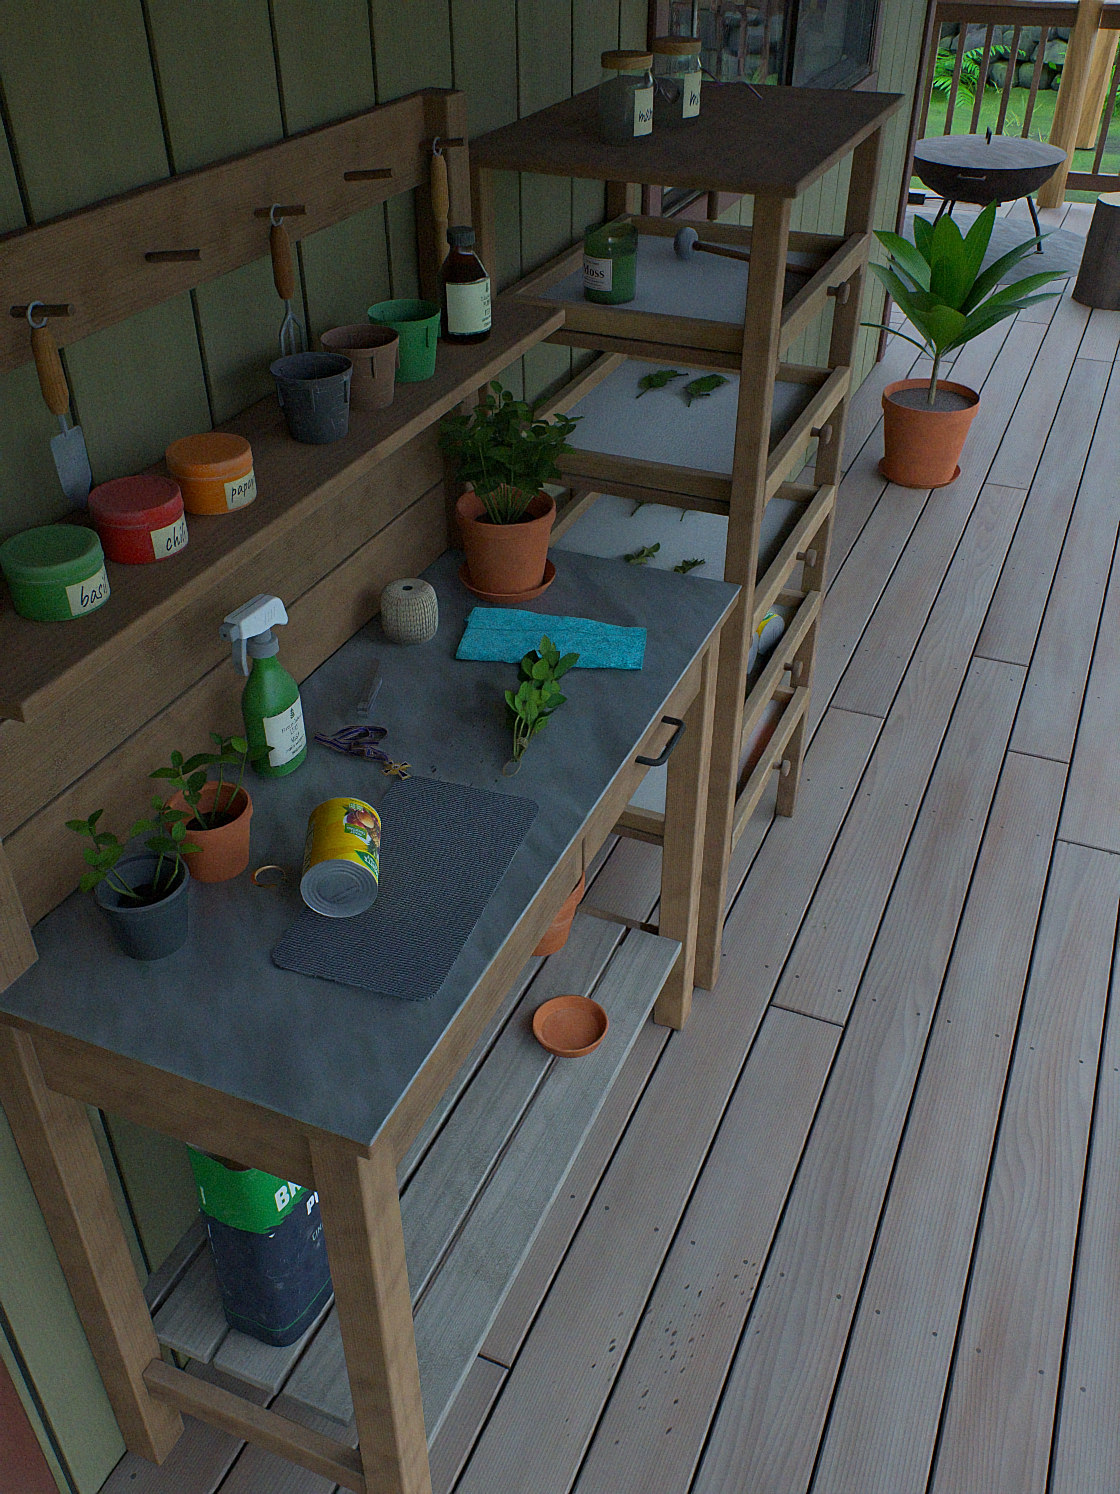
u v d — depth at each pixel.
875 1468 1.766
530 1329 1.942
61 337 1.183
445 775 1.539
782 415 2.207
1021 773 3.016
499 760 1.563
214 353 1.426
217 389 1.444
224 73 1.342
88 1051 1.228
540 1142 1.920
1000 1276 1.992
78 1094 1.335
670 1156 2.165
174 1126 1.292
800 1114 2.234
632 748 1.584
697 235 2.158
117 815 1.414
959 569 3.815
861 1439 1.796
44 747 1.286
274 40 1.410
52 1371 1.588
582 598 1.882
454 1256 1.771
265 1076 1.177
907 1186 2.119
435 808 1.483
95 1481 1.738
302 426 1.393
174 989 1.263
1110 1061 2.330
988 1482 1.753
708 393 2.268
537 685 1.614
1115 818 2.883
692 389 2.282
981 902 2.663
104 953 1.302
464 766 1.554
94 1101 1.329
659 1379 1.862
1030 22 6.771
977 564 3.840
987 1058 2.334
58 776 1.314
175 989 1.263
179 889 1.264
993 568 3.820
